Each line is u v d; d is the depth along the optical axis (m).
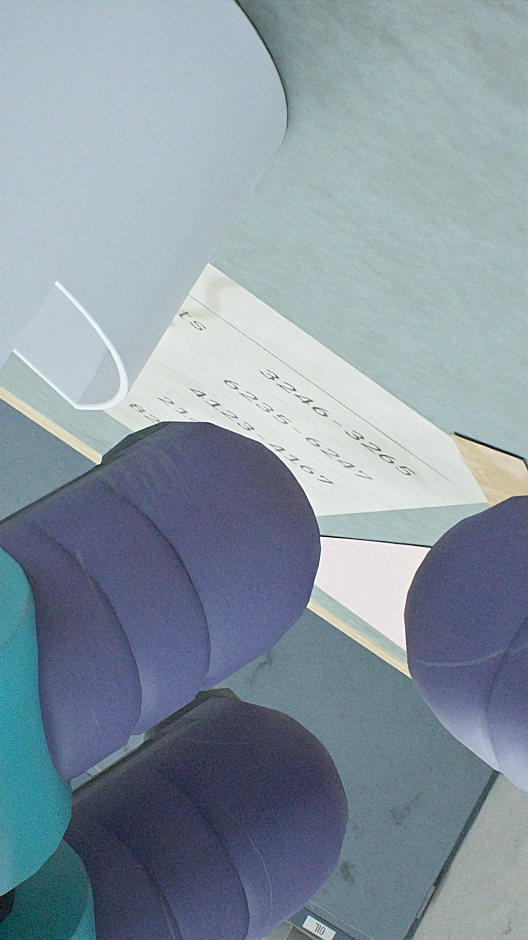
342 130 0.447
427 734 3.451
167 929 0.109
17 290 0.393
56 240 0.397
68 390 0.477
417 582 0.115
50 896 0.106
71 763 0.100
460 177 0.438
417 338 0.536
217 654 0.104
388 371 0.571
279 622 0.106
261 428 0.684
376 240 0.492
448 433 0.592
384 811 3.413
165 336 0.648
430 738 3.453
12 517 0.104
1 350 0.393
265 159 0.454
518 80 0.388
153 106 0.407
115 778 0.115
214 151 0.425
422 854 3.440
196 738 0.116
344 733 3.388
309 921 3.372
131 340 0.427
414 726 3.441
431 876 3.445
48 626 0.097
